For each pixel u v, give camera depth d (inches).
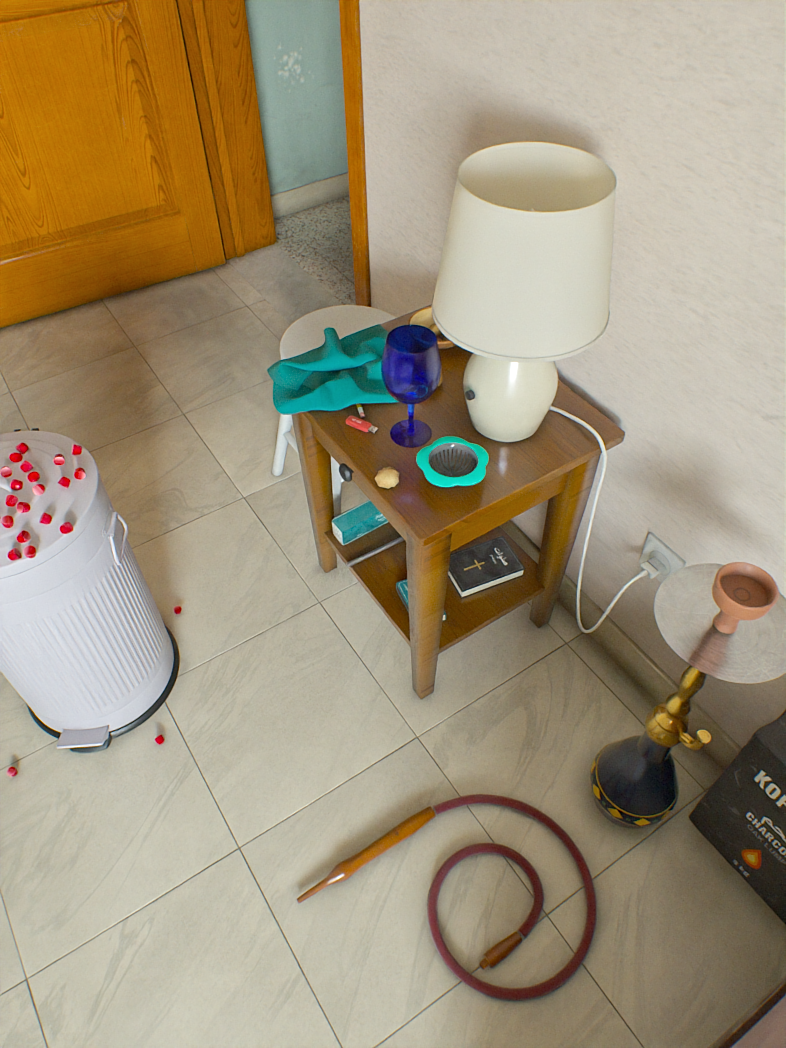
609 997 48.42
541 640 66.17
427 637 55.34
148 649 58.90
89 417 86.80
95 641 52.83
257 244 110.07
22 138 85.15
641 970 49.39
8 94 81.67
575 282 38.50
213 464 81.33
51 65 81.77
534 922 50.86
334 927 51.50
